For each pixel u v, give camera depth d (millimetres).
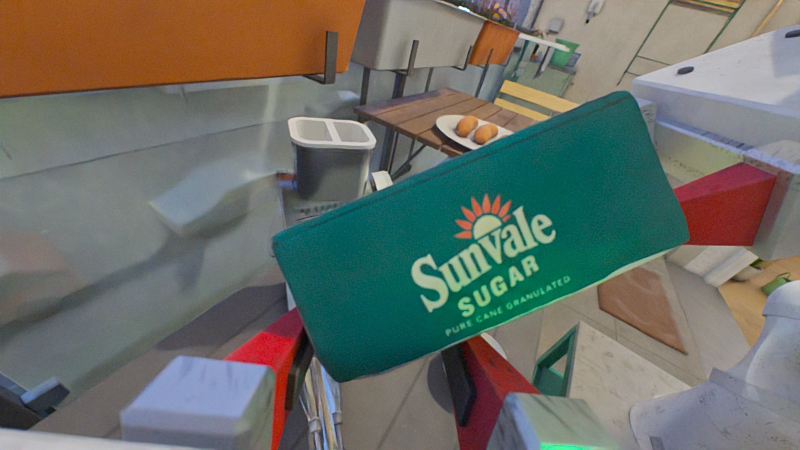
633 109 61
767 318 415
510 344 463
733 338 1410
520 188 60
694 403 456
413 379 385
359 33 549
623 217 60
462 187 60
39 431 265
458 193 60
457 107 964
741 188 82
